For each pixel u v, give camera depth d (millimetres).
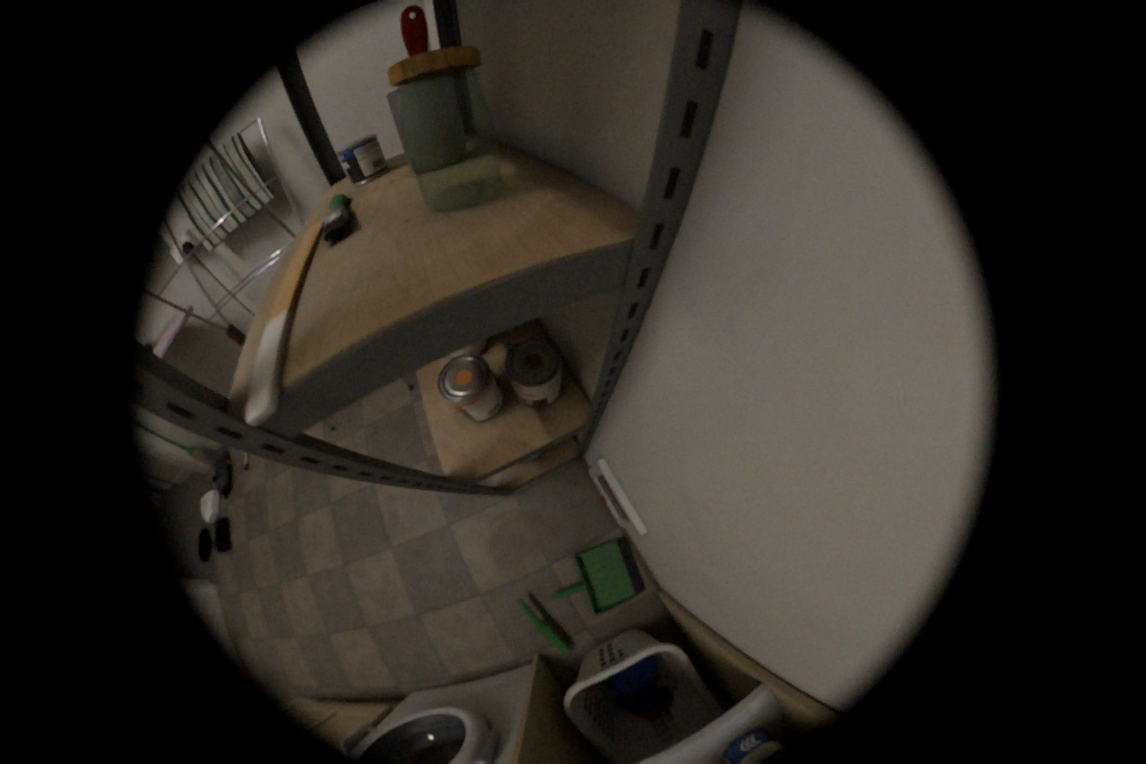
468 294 120
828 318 83
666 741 296
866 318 64
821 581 112
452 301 118
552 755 218
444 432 499
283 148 313
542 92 164
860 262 57
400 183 229
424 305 114
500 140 312
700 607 414
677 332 201
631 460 459
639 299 201
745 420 165
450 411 521
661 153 90
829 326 84
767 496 163
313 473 884
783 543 153
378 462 268
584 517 866
